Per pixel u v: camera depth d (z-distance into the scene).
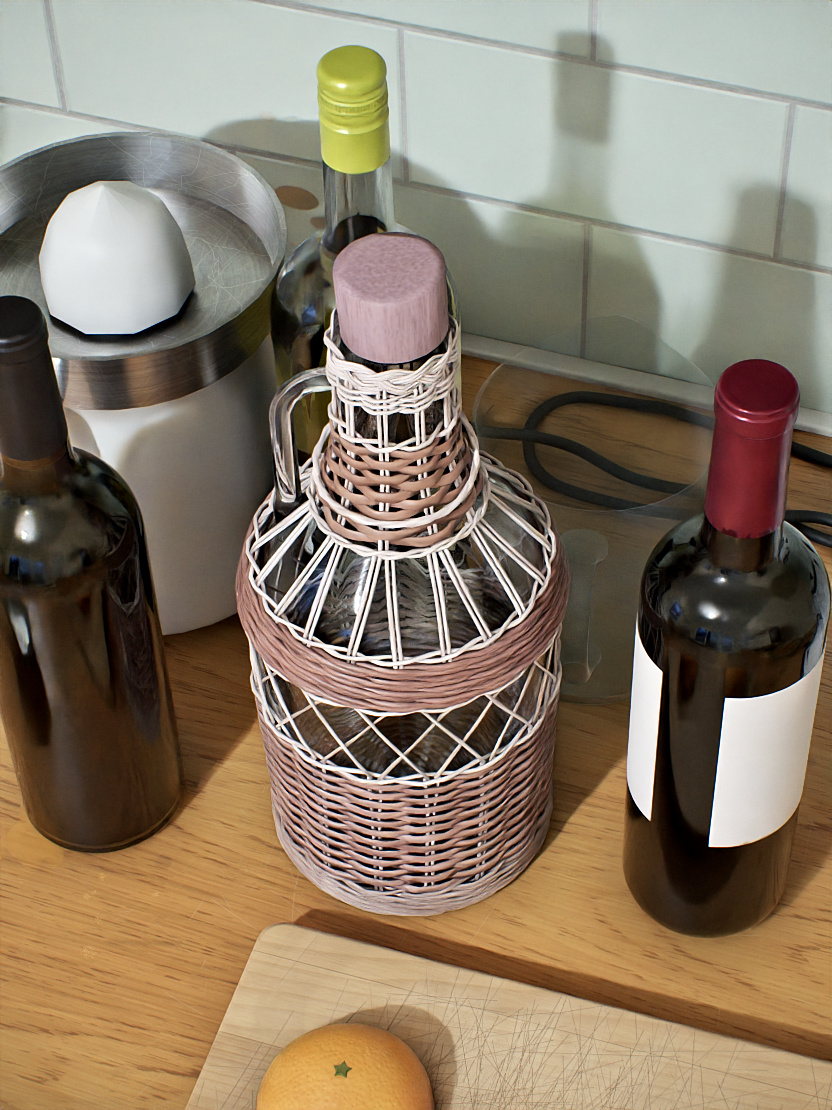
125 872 1.088
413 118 1.224
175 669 1.169
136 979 1.050
